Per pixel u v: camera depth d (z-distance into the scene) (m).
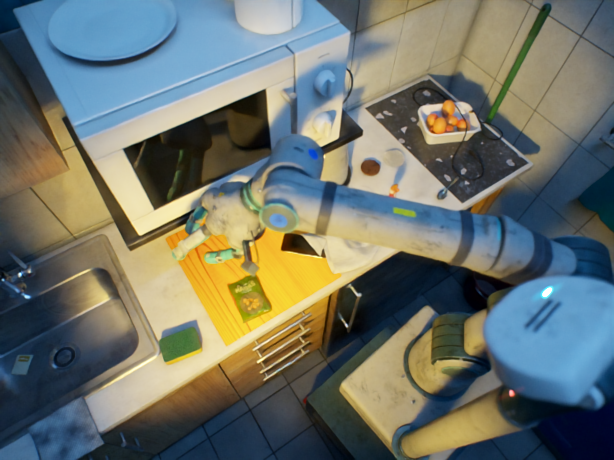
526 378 0.343
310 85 0.755
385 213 0.551
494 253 0.543
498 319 0.397
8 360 1.253
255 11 0.670
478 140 1.512
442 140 1.479
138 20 0.704
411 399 1.033
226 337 1.127
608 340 0.343
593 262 0.569
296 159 0.581
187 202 0.801
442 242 0.548
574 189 1.584
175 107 0.626
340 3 1.182
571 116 1.459
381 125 1.542
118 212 0.838
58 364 1.250
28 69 0.855
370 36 1.348
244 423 1.831
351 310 1.525
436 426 0.719
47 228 1.183
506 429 0.508
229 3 0.745
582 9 1.272
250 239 0.701
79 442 0.988
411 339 1.109
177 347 1.080
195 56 0.670
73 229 1.240
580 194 1.572
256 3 0.658
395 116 1.565
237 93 0.673
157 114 0.617
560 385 0.327
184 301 1.179
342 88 0.811
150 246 1.266
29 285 1.192
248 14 0.681
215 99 0.657
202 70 0.653
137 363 1.086
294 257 1.254
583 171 1.518
